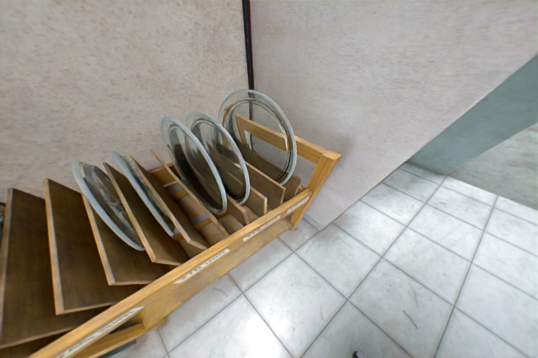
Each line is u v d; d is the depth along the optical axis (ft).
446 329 2.071
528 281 2.504
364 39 0.948
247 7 1.291
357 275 2.493
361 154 1.433
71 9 0.879
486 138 3.380
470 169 4.517
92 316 0.955
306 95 1.446
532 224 3.262
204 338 1.947
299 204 1.658
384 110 1.101
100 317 0.888
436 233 3.053
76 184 1.524
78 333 0.841
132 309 0.976
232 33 1.384
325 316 2.129
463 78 0.788
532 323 2.140
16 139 1.101
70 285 0.781
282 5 1.133
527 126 2.941
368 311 2.180
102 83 1.148
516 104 2.878
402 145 1.159
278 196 1.380
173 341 1.921
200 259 1.121
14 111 1.012
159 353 1.849
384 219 3.243
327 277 2.461
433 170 4.420
